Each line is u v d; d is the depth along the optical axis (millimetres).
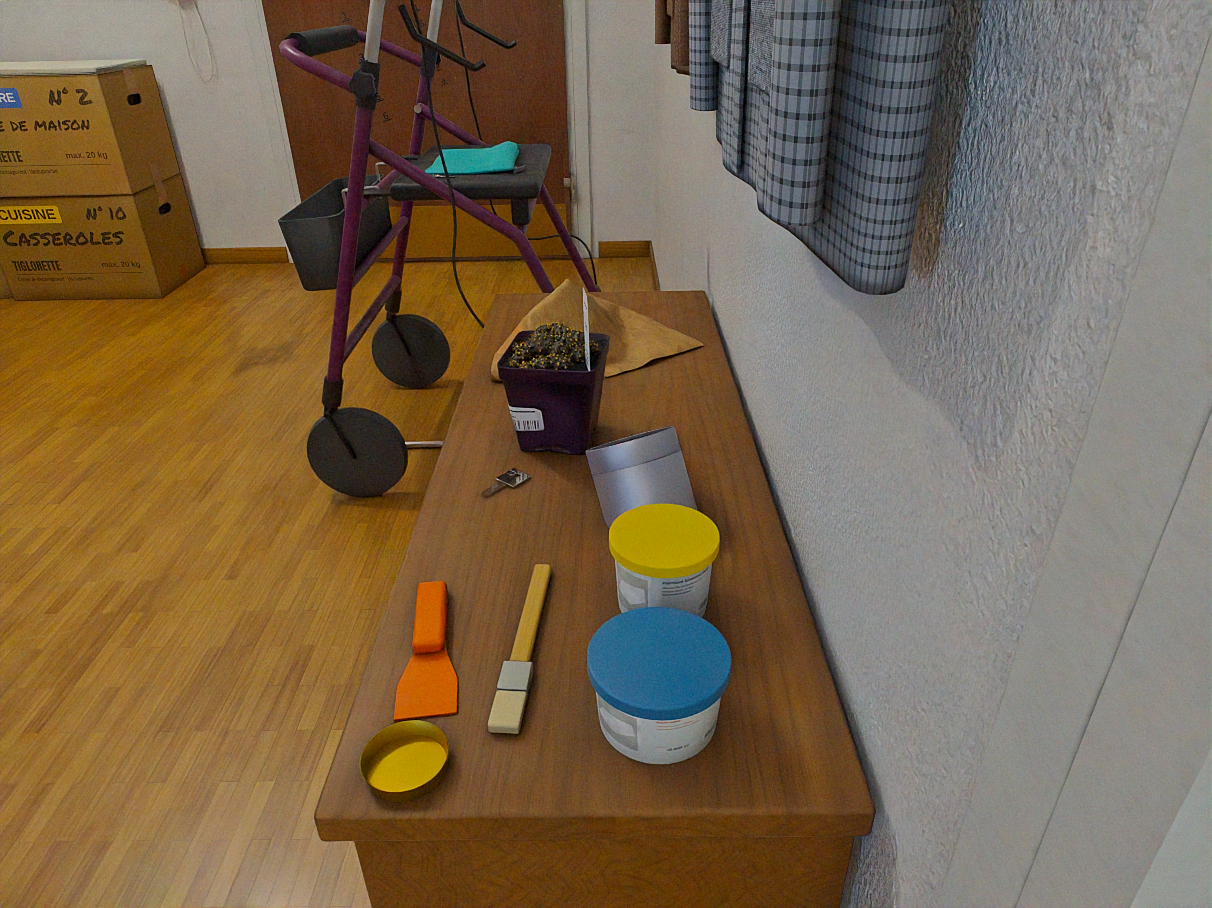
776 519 706
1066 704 262
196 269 2847
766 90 418
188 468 1686
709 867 499
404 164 1299
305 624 1265
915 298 418
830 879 505
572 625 594
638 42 2596
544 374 755
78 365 2166
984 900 323
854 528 528
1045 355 294
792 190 345
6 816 978
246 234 2901
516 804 465
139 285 2607
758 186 455
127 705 1127
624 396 922
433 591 610
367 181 1700
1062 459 284
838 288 557
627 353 1017
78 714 1115
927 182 400
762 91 437
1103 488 241
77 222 2507
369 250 1562
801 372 668
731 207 1030
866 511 503
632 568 559
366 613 1285
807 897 514
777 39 330
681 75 1679
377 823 463
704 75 666
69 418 1895
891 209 334
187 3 2544
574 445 801
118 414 1909
